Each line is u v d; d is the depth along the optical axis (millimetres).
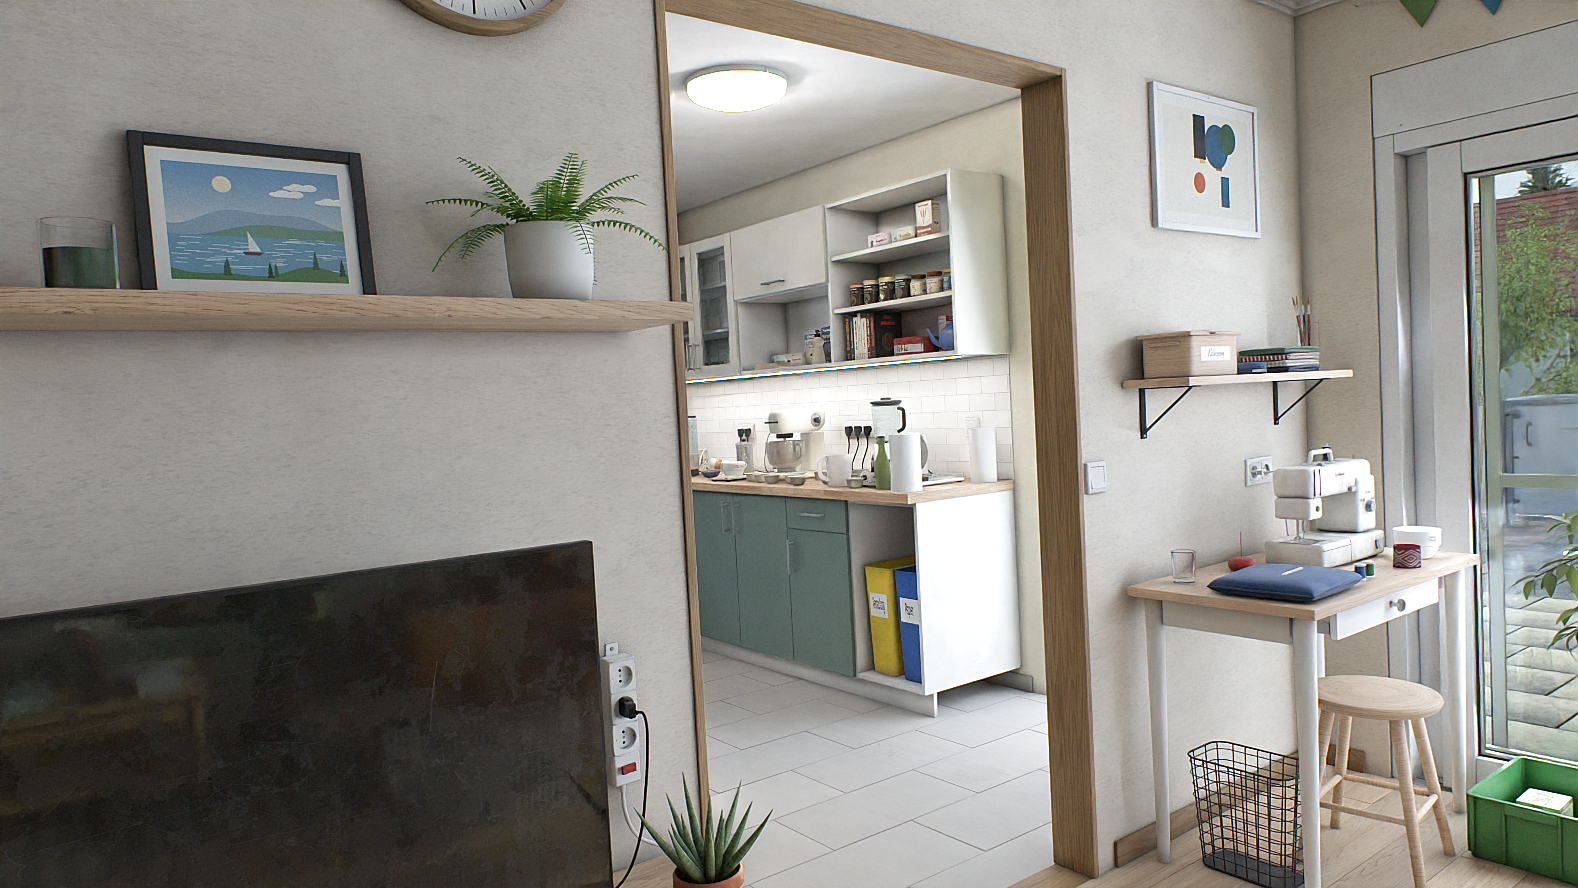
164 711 1237
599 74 1820
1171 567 2909
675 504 1916
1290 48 3317
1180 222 2915
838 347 4800
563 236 1575
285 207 1489
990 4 2444
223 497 1462
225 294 1268
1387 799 3092
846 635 4407
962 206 4176
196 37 1441
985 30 2433
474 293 1683
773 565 4799
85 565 1363
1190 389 2701
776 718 4206
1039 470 2738
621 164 1847
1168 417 2899
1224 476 3078
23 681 1154
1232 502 3106
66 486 1351
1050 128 2636
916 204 4455
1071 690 2703
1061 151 2614
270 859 1308
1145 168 2829
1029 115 2686
